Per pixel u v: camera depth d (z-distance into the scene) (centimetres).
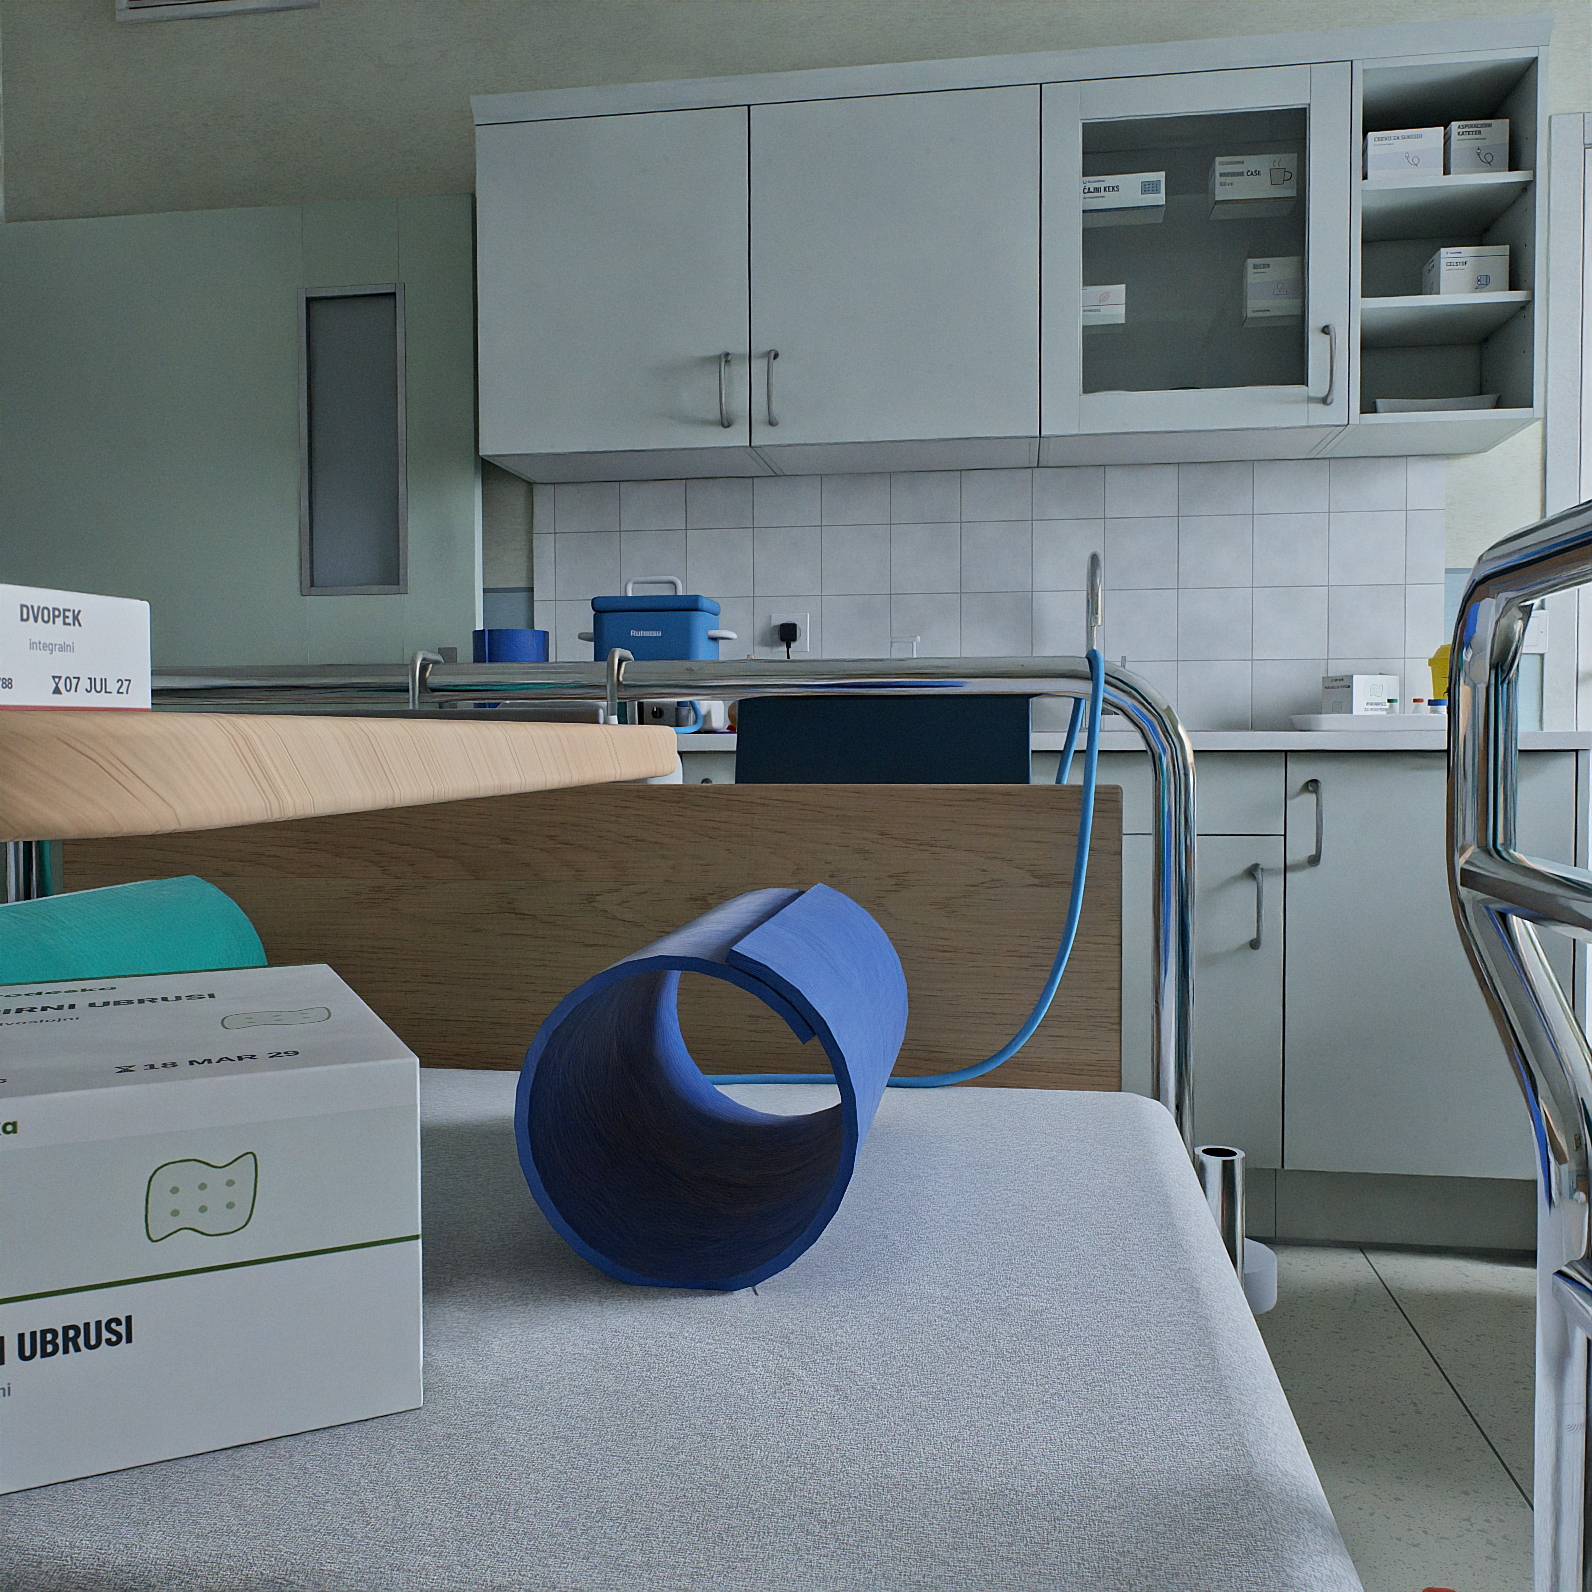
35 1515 41.5
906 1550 39.6
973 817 99.5
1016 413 267.8
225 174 326.3
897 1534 40.4
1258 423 261.1
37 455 320.0
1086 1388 49.4
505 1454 45.0
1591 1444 42.6
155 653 317.1
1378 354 285.7
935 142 268.5
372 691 105.5
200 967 82.1
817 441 273.8
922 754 107.2
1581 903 41.0
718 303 276.0
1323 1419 185.4
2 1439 42.5
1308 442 274.4
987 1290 58.1
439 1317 55.6
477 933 105.5
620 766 48.3
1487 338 278.6
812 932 68.4
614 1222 62.2
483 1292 58.1
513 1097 89.5
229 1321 45.2
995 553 301.3
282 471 311.0
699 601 265.1
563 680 103.0
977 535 301.8
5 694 35.8
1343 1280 232.6
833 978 63.7
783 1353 52.3
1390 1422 184.6
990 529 301.3
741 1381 50.0
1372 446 278.4
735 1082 92.7
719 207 275.3
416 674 103.9
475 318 304.5
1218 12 291.4
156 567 316.4
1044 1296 57.5
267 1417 45.8
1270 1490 42.9
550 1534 40.5
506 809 104.9
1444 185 255.9
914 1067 100.8
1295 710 292.8
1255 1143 243.0
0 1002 57.7
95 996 59.0
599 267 279.4
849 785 101.0
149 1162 44.1
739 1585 38.0
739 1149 76.8
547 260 281.0
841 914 77.0
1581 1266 42.1
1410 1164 239.2
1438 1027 237.7
